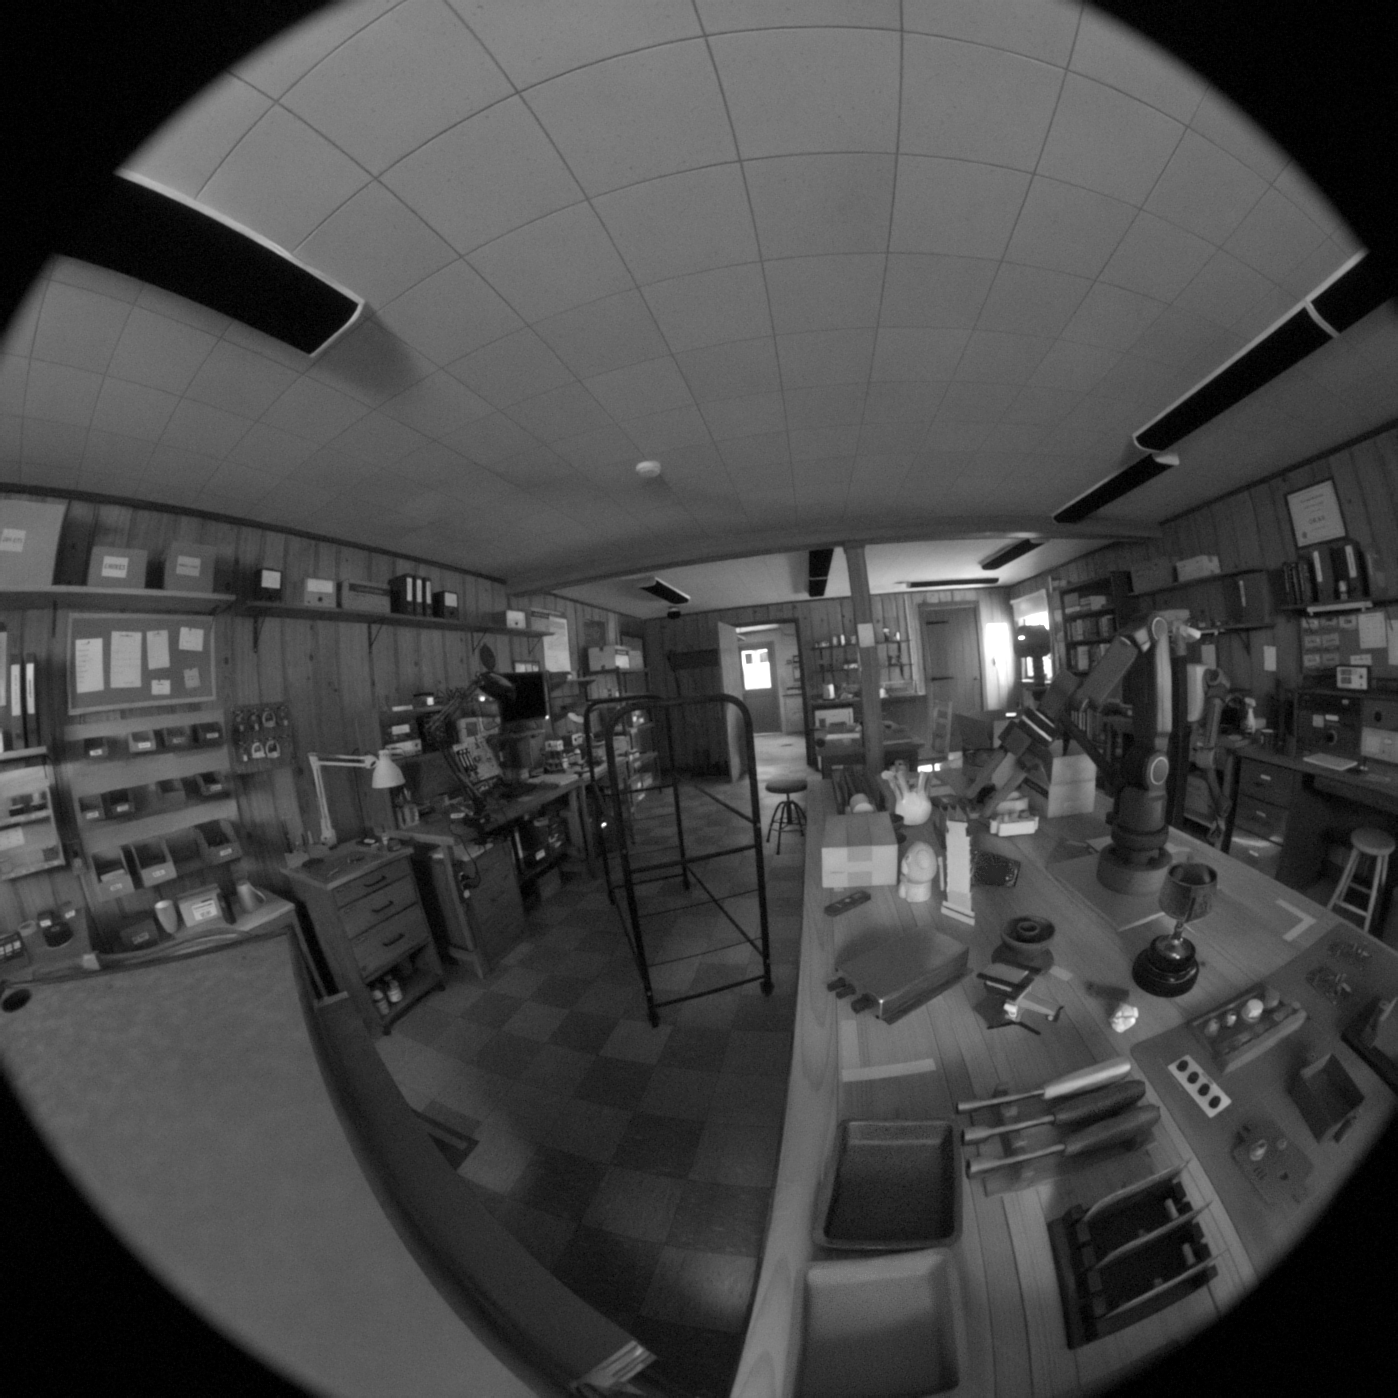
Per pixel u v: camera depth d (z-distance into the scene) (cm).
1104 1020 30.5
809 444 174.7
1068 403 116.9
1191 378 71.8
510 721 263.8
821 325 97.7
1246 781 123.5
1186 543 201.0
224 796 116.1
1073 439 143.5
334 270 43.7
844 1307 10.4
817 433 164.8
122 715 70.5
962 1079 31.2
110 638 63.7
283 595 152.8
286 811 148.9
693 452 177.0
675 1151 89.4
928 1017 42.2
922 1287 10.4
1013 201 40.2
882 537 280.9
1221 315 37.4
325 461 115.0
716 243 67.1
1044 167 27.3
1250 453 94.1
